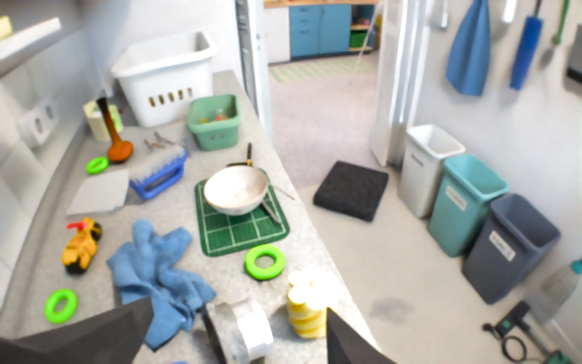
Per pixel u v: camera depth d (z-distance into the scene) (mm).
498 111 1281
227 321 339
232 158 774
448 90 1577
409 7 1542
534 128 1106
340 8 3951
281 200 647
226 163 758
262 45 1758
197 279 476
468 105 1463
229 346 322
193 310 421
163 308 396
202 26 1189
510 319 1214
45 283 465
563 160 998
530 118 1114
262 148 807
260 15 1635
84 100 949
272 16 3733
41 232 552
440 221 1586
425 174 1622
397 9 1571
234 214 568
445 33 1455
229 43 1281
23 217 500
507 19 1004
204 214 614
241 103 1040
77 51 908
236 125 762
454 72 1449
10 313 376
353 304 456
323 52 4319
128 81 802
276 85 3559
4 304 372
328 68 4026
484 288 1323
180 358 385
